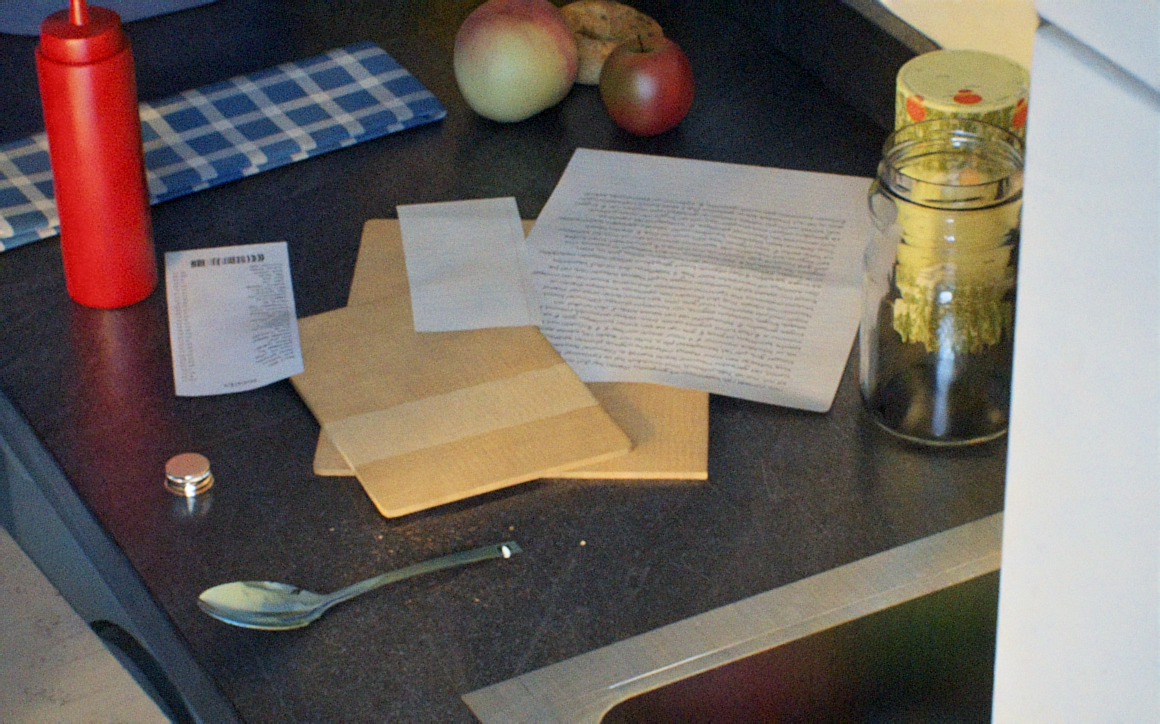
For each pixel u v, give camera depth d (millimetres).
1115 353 861
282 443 1784
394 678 1601
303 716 1576
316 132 2075
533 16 2076
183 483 1739
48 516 2157
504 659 1612
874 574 1664
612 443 1763
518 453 1756
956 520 1708
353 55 2165
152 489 1748
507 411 1793
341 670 1607
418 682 1597
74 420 1809
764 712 1633
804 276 1923
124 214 1882
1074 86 845
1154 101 818
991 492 1730
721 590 1658
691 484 1742
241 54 2198
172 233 1988
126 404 1822
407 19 2240
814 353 1852
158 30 2233
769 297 1903
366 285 1922
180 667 1646
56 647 1583
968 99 1783
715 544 1693
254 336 1870
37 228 1975
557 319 1883
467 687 1593
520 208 2007
